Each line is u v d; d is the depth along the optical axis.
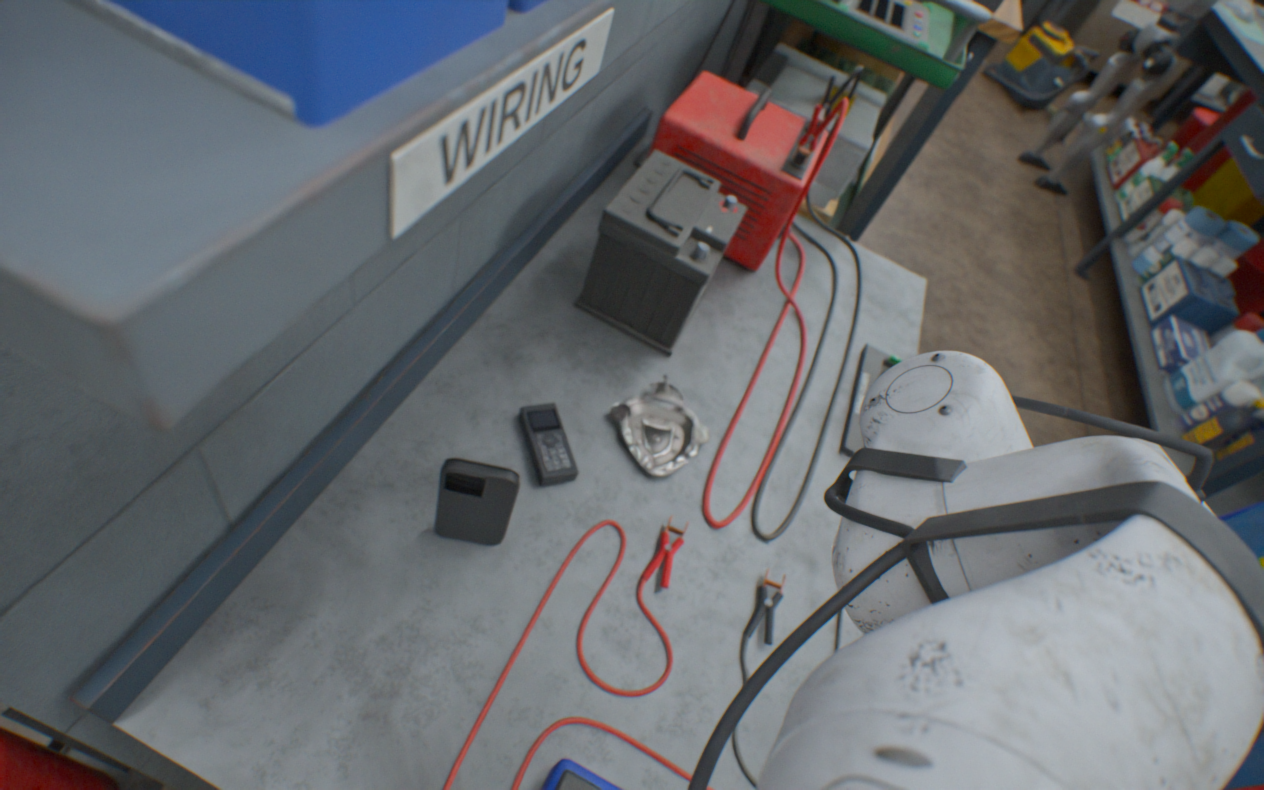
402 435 0.807
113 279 0.096
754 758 0.685
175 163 0.113
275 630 0.638
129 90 0.122
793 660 0.764
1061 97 4.468
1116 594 0.172
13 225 0.097
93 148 0.110
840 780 0.132
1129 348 2.643
